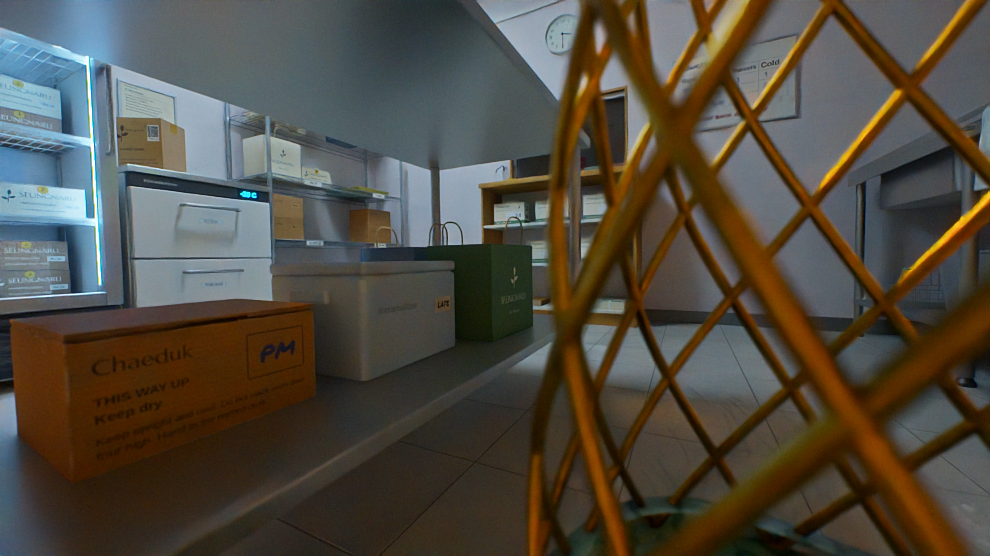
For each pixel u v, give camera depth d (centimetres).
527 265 112.0
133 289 159.9
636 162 28.0
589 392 28.5
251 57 70.7
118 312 51.4
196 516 31.2
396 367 71.3
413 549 56.3
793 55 28.6
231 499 33.3
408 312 74.5
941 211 187.8
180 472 37.8
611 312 233.7
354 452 42.4
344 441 43.7
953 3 183.1
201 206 176.4
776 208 218.6
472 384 65.8
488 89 85.7
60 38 63.9
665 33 241.6
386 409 52.9
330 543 57.9
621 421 98.9
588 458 14.0
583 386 15.1
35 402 41.5
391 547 56.8
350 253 335.4
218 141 240.5
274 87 83.0
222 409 47.2
